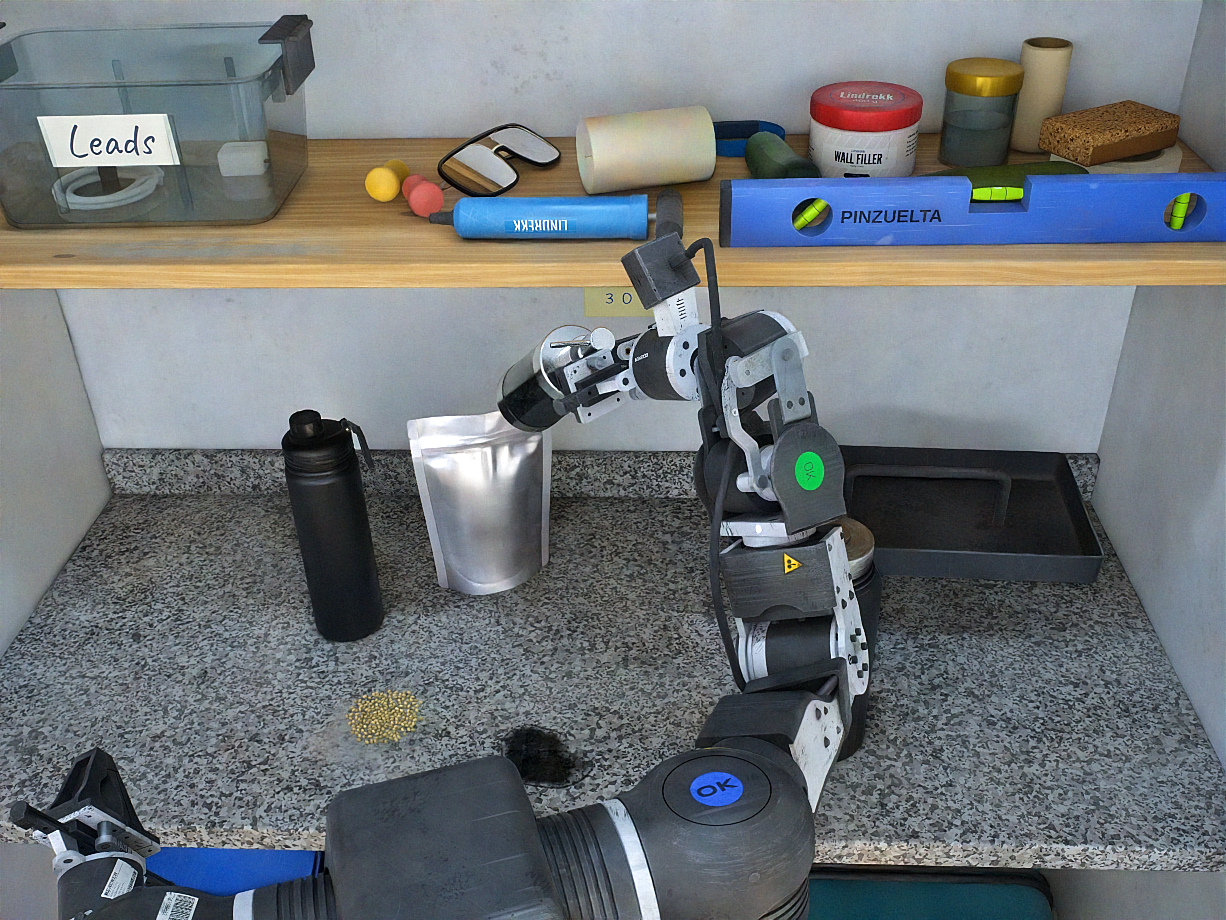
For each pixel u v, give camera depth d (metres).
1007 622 1.277
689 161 1.095
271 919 0.598
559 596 1.334
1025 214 0.979
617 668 1.234
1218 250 0.973
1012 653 1.237
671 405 1.436
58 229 1.080
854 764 1.118
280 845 1.084
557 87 1.236
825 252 0.991
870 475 1.248
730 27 1.195
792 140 1.230
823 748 0.770
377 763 1.135
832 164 1.114
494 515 1.300
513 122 1.259
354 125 1.269
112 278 1.015
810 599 0.821
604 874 0.622
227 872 1.463
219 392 1.459
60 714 1.200
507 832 0.610
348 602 1.248
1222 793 1.077
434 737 1.161
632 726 1.166
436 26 1.209
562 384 0.917
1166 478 1.239
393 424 1.471
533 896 0.578
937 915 1.389
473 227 1.013
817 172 1.015
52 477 1.383
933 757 1.122
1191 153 1.166
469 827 0.614
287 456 1.162
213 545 1.431
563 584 1.351
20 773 1.136
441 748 1.148
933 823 1.058
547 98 1.243
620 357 0.913
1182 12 1.166
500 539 1.317
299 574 1.379
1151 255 0.969
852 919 1.387
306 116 1.266
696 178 1.117
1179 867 1.039
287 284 1.009
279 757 1.144
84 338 1.427
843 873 1.433
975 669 1.219
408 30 1.213
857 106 1.090
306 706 1.200
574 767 1.123
